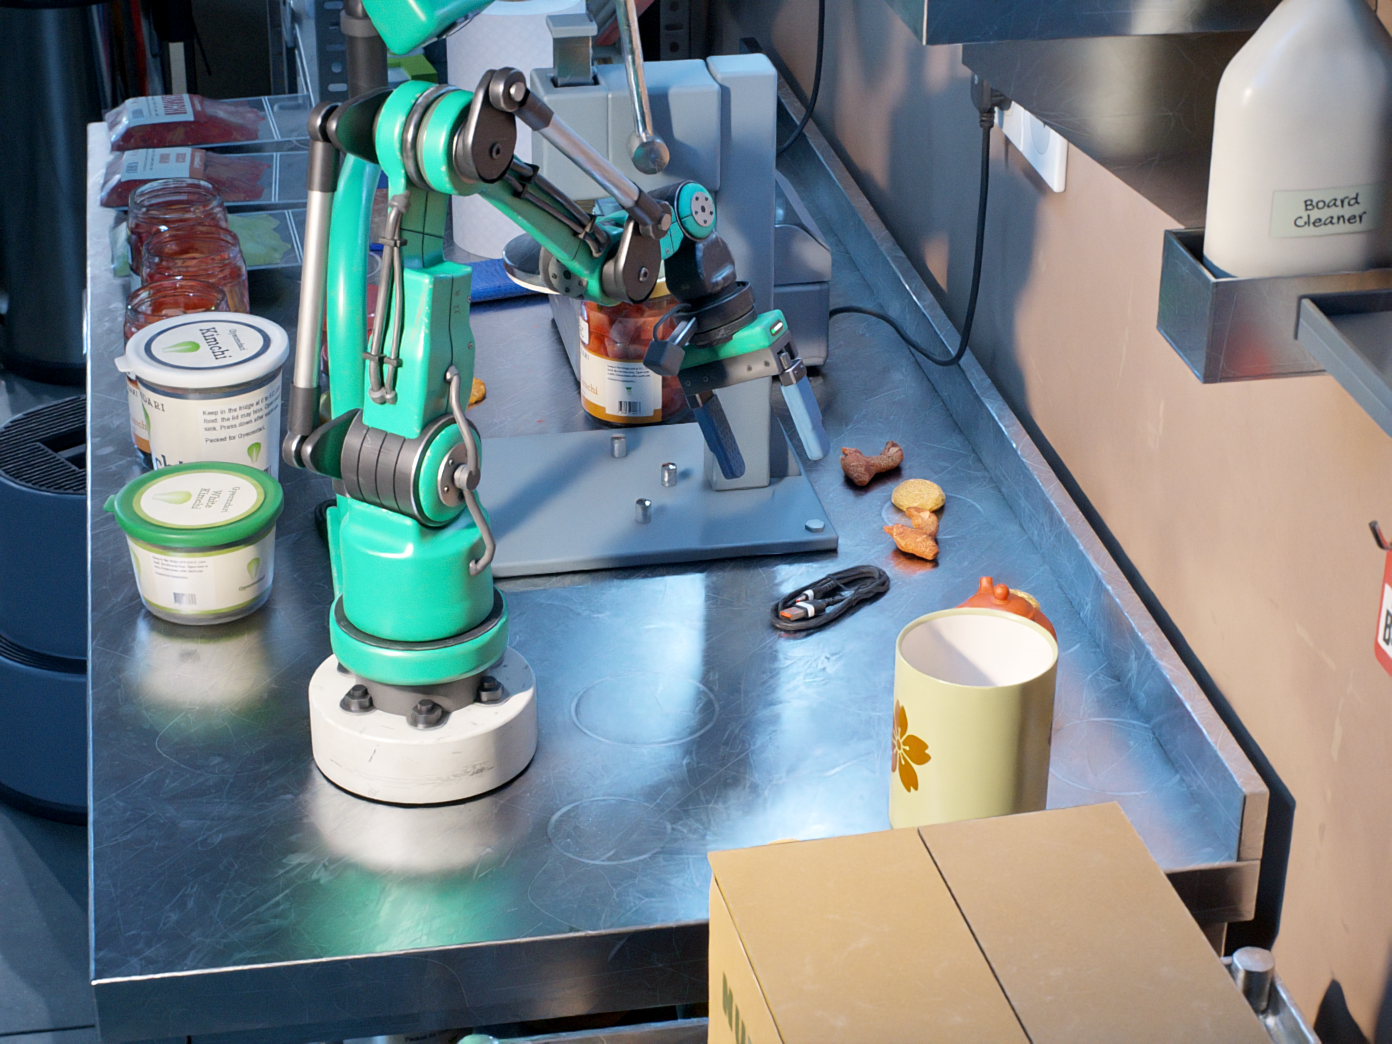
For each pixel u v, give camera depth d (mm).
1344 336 1344
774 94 1997
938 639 1753
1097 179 1989
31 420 3361
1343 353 1339
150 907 1677
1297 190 1432
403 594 1736
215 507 1971
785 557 2069
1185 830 1750
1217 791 1738
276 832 1749
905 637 1726
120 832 1748
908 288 2391
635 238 1817
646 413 2245
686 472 2166
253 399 2042
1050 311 2125
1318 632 1656
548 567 2042
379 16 1896
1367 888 1612
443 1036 2002
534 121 1668
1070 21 1469
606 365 2231
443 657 1748
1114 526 2018
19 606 3280
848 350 2399
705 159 1998
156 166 2664
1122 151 1539
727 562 2062
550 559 2042
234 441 2049
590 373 2247
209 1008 1633
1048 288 2125
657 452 2196
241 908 1677
